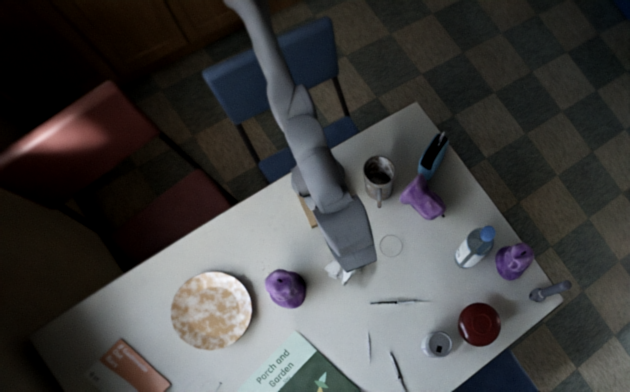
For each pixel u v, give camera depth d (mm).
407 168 925
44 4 1080
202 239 822
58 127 725
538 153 1841
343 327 853
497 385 1176
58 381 737
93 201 1462
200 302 799
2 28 1066
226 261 825
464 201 940
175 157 1540
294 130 537
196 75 1596
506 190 1785
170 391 774
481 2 1898
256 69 842
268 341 821
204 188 1093
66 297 974
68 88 1336
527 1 1950
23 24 1092
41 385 730
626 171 1921
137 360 764
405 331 876
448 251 917
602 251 1837
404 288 888
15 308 790
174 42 1445
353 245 511
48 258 1004
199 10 1406
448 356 887
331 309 853
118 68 1390
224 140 1584
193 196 1085
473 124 1799
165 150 1536
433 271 905
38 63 1206
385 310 874
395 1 1811
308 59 910
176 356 784
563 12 1983
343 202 541
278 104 542
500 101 1841
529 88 1881
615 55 2008
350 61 1729
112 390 748
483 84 1837
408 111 945
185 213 1075
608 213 1870
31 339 737
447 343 771
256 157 1113
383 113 1725
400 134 933
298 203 869
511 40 1899
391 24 1791
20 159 714
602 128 1929
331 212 537
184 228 1070
